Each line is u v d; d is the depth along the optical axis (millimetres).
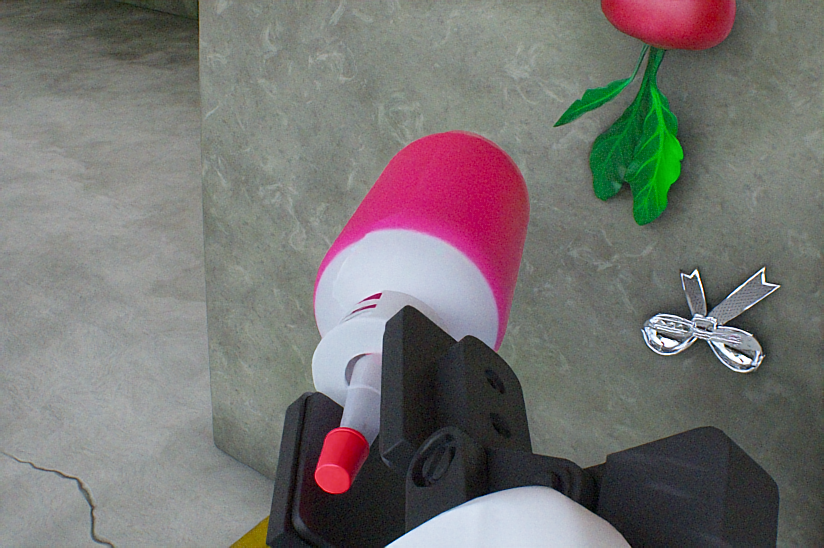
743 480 102
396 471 146
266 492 620
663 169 362
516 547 87
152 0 1777
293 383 569
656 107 347
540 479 119
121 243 916
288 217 517
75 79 1372
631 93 373
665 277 395
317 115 477
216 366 610
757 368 384
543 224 422
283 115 491
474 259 203
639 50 364
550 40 386
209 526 586
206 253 572
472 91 418
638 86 370
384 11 429
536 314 443
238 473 634
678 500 103
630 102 375
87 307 806
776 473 396
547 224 421
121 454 639
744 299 374
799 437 383
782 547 408
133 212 980
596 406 442
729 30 316
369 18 435
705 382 402
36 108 1250
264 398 592
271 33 474
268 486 625
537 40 389
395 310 185
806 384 373
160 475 624
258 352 578
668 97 364
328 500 163
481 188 234
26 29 1627
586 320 427
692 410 411
